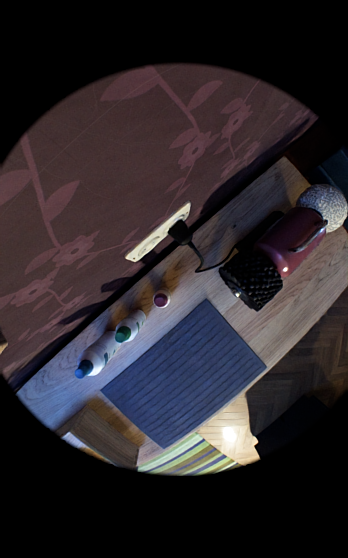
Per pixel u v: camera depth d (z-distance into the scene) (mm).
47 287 168
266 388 1377
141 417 469
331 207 359
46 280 156
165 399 474
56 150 69
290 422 1237
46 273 147
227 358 483
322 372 1396
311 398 1284
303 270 503
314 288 502
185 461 1326
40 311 202
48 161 70
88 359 330
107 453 372
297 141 628
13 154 54
